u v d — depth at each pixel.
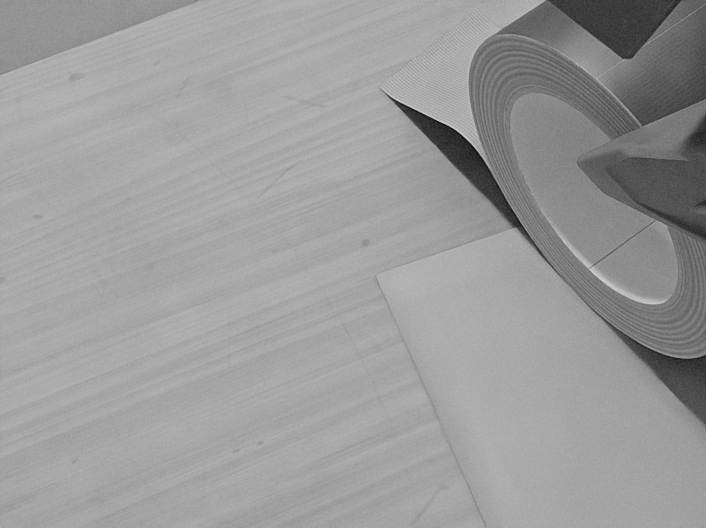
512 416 0.589
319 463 0.582
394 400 0.592
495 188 0.625
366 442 0.585
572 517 0.574
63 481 0.580
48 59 0.649
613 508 0.575
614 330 0.602
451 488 0.579
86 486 0.579
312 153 0.632
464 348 0.599
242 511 0.575
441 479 0.580
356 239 0.617
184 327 0.603
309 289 0.609
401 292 0.608
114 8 1.734
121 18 1.729
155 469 0.582
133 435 0.587
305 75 0.645
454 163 0.630
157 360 0.598
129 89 0.643
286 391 0.593
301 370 0.596
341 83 0.644
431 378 0.594
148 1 1.737
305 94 0.642
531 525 0.573
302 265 0.613
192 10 0.657
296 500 0.577
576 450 0.583
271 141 0.634
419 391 0.593
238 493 0.578
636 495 0.577
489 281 0.609
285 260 0.614
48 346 0.600
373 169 0.629
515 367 0.596
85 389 0.593
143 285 0.610
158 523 0.574
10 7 1.734
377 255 0.614
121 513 0.575
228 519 0.574
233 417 0.589
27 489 0.579
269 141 0.634
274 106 0.640
